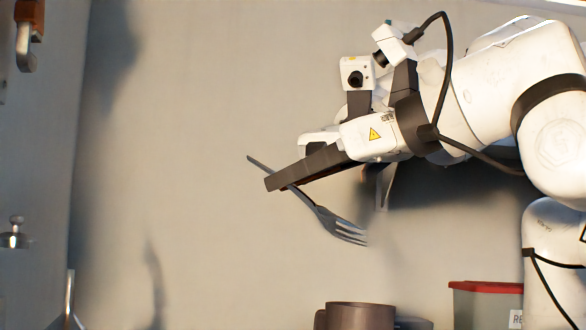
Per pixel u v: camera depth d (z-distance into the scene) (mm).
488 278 2139
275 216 2087
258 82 2109
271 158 2097
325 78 2130
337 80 2133
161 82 2080
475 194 2152
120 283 2028
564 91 611
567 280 1053
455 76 674
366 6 2159
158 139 2068
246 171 2087
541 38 642
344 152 719
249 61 2111
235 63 2106
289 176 756
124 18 2082
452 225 2138
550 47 635
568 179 596
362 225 2111
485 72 659
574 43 638
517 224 2160
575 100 612
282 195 2093
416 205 2131
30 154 1463
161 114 2074
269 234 2081
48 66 1562
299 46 2129
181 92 2084
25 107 1384
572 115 607
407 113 699
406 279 2113
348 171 2118
